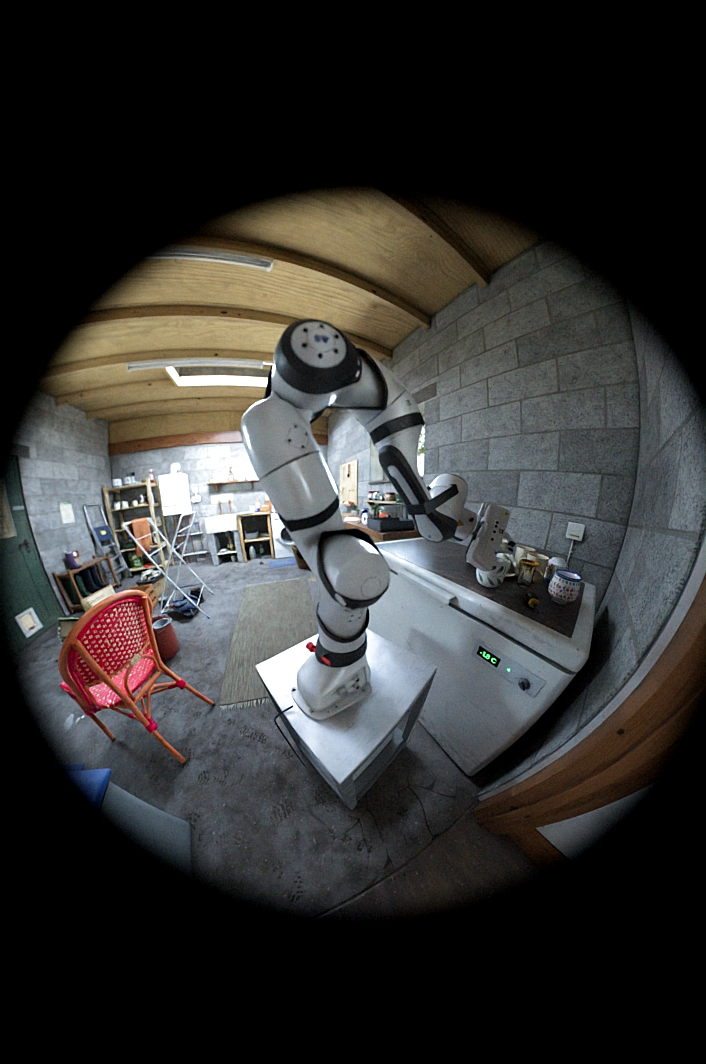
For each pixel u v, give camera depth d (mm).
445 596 546
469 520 460
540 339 510
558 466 692
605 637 341
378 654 534
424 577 665
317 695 341
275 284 650
